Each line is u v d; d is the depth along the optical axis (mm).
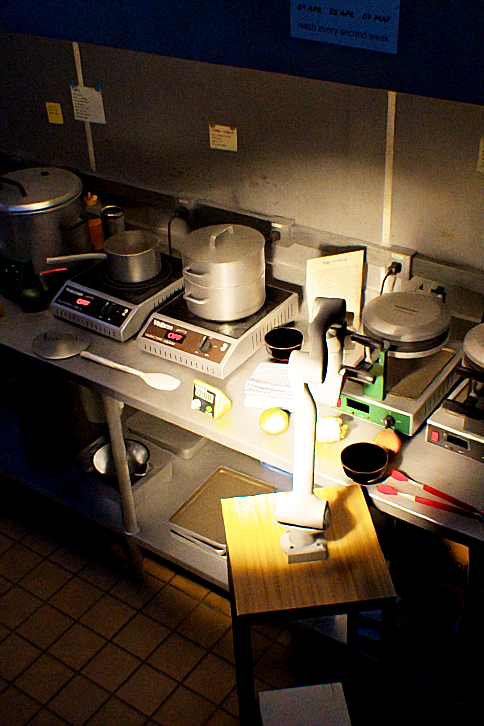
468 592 2307
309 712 2536
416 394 2477
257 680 2929
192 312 2867
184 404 2650
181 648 3049
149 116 3150
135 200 3355
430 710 2804
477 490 2284
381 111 2611
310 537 2073
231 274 2722
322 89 2691
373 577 2030
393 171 2684
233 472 3302
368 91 2605
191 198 3176
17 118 3567
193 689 2914
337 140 2746
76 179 3198
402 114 2577
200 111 3006
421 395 2474
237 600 1998
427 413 2500
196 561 3041
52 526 3563
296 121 2801
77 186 3158
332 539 2133
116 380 2770
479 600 2318
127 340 2953
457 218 2634
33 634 3133
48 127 3486
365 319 2487
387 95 2576
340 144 2747
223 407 2578
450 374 2569
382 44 1469
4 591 3301
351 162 2755
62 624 3161
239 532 2169
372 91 2597
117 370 2814
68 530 3543
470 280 2675
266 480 3352
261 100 2840
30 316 3114
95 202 3398
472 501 2253
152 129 3172
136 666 3000
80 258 2991
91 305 2999
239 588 2026
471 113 2454
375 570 2047
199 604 3202
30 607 3232
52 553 3447
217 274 2720
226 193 3113
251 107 2875
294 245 3047
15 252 3143
